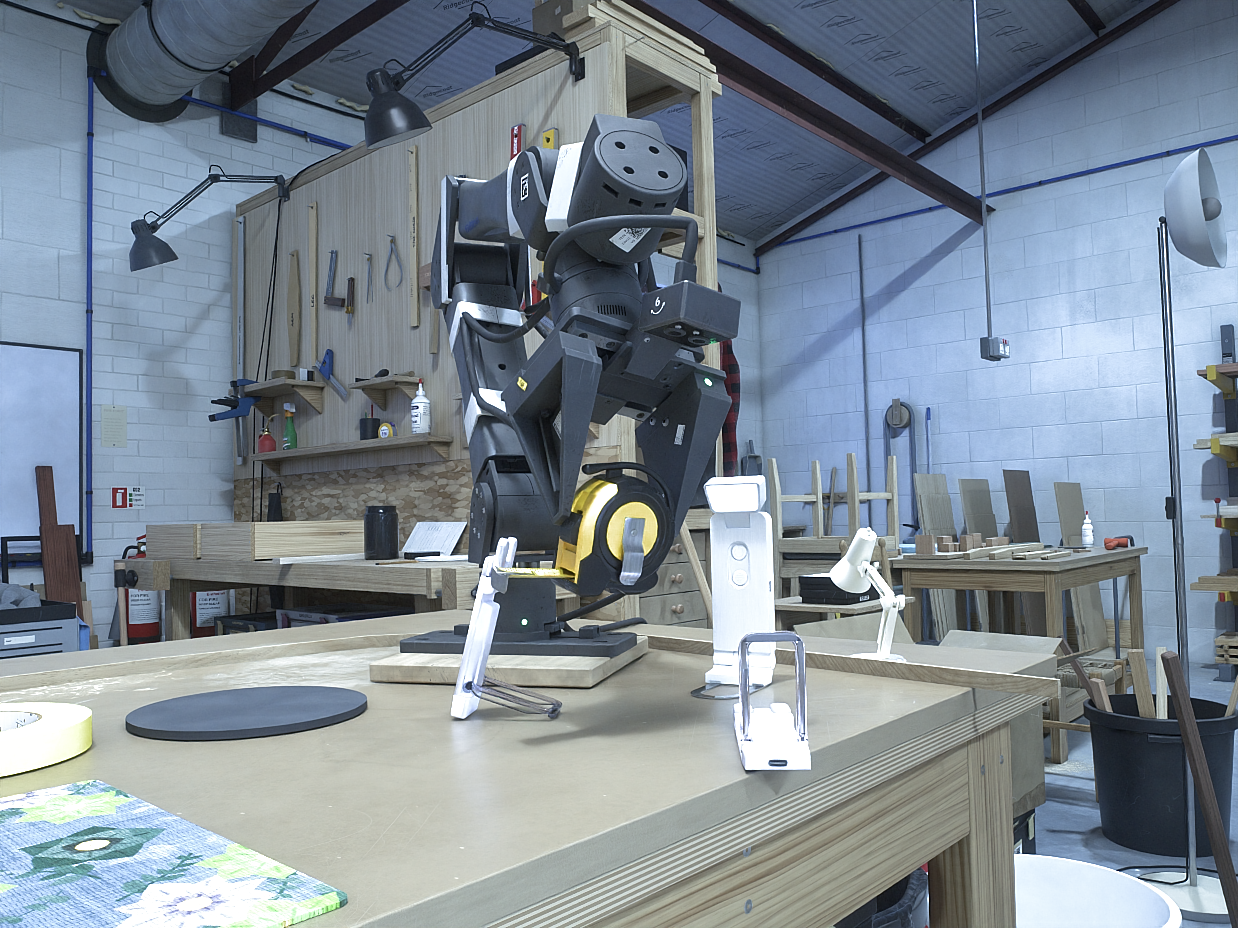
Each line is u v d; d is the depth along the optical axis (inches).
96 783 18.19
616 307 23.58
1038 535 259.63
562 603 117.37
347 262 157.30
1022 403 265.49
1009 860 30.86
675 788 17.37
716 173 276.35
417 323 143.38
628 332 22.85
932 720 24.25
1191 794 95.58
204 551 133.99
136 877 13.27
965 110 276.61
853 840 23.45
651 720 23.16
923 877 47.90
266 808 16.69
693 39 169.10
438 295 35.95
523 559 31.28
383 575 103.28
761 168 279.94
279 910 12.06
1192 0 238.09
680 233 130.10
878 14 224.84
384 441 141.70
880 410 294.18
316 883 12.95
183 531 137.65
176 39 153.71
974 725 26.43
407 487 145.27
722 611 28.30
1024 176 265.80
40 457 159.42
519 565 31.40
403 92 209.91
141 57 161.05
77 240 165.61
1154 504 242.89
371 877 13.35
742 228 313.83
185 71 161.06
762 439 322.74
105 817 16.05
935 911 29.45
